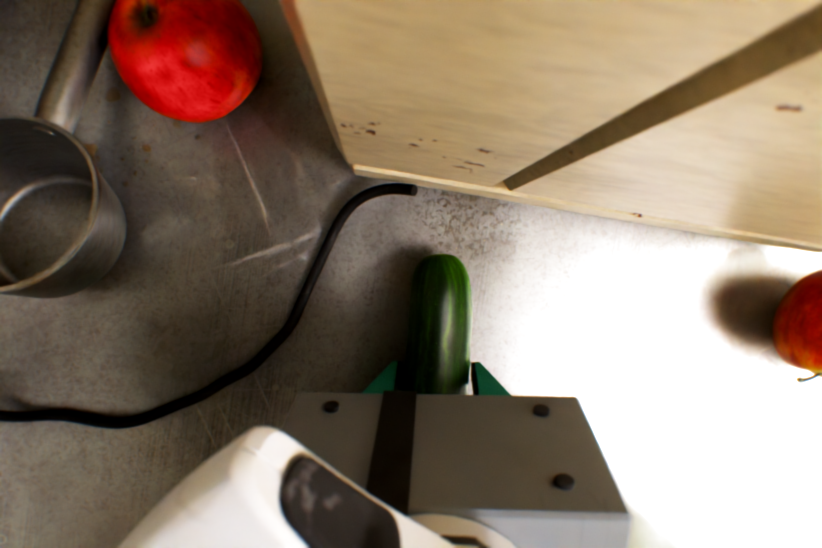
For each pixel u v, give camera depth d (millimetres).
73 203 282
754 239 276
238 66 244
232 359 298
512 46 88
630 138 129
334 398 210
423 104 129
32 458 295
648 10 70
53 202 282
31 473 296
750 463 318
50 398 294
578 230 304
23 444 294
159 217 291
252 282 296
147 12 229
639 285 308
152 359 295
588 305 307
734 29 71
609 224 304
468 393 306
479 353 305
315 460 113
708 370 313
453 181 255
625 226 305
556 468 168
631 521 149
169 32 223
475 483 162
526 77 100
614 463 314
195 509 99
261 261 295
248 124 290
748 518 321
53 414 289
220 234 293
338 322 300
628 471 315
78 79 253
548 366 308
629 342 310
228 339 297
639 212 247
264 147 291
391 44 95
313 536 97
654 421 313
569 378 309
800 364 278
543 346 307
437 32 87
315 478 110
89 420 290
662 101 110
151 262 292
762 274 311
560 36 81
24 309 290
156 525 104
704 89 97
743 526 321
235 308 296
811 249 280
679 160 143
